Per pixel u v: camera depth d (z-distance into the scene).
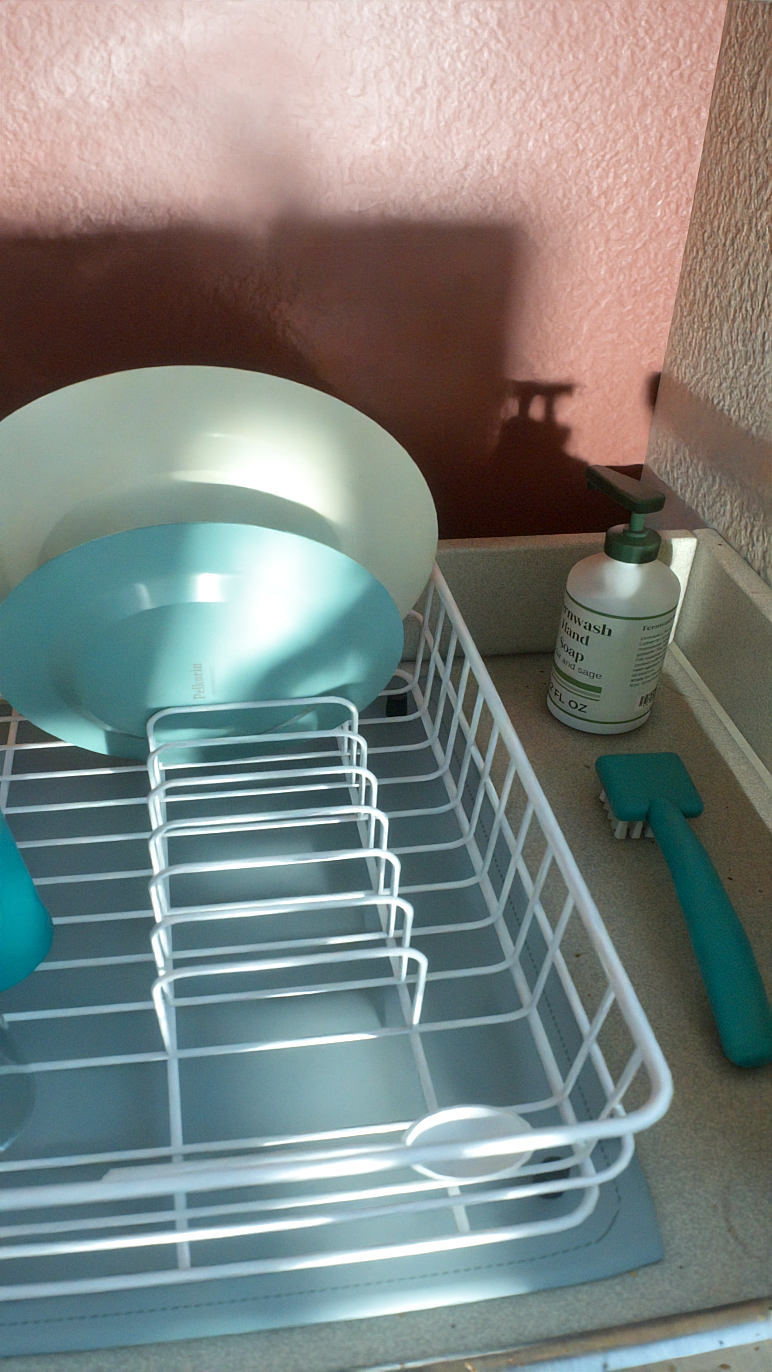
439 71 0.644
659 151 0.699
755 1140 0.459
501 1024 0.506
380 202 0.695
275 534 0.487
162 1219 0.398
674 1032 0.508
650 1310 0.395
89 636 0.505
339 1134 0.432
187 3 0.596
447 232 0.716
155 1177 0.314
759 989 0.496
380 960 0.537
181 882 0.577
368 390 0.785
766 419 0.669
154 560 0.484
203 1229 0.346
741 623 0.686
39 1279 0.394
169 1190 0.312
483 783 0.547
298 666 0.542
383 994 0.519
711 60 0.662
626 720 0.692
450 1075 0.482
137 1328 0.381
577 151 0.691
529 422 0.824
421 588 0.622
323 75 0.636
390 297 0.741
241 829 0.583
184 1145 0.425
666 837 0.572
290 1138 0.429
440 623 0.623
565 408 0.821
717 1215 0.429
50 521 0.524
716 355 0.723
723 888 0.542
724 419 0.723
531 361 0.790
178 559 0.485
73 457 0.509
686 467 0.789
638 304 0.772
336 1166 0.320
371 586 0.524
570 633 0.665
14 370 0.731
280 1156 0.405
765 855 0.611
